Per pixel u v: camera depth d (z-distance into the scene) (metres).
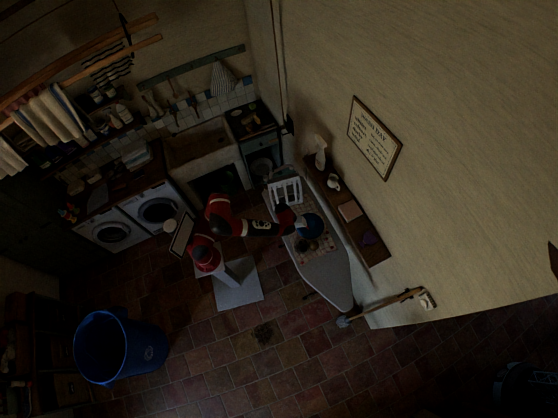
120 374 1.560
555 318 1.918
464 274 0.737
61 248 2.249
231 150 2.339
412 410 1.814
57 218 2.007
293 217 1.506
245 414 1.960
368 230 1.317
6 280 1.818
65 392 1.701
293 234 1.803
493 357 1.896
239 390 2.070
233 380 2.118
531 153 0.384
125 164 2.149
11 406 1.266
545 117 0.325
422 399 1.847
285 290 2.487
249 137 2.293
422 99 0.632
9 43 1.049
